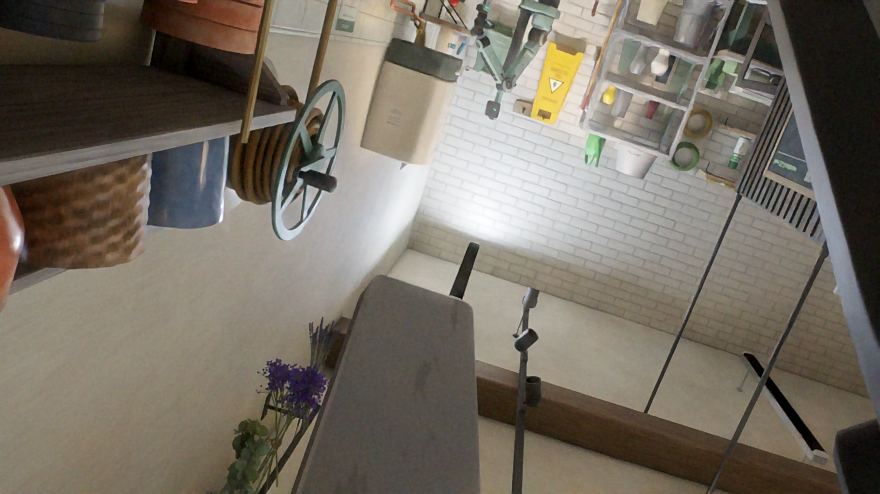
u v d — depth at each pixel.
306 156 1.138
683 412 3.899
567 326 4.624
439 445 0.104
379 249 3.725
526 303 3.955
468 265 4.391
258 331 1.898
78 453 1.095
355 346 0.105
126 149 0.555
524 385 2.829
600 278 5.125
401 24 2.370
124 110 0.631
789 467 3.226
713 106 4.766
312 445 0.096
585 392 3.728
